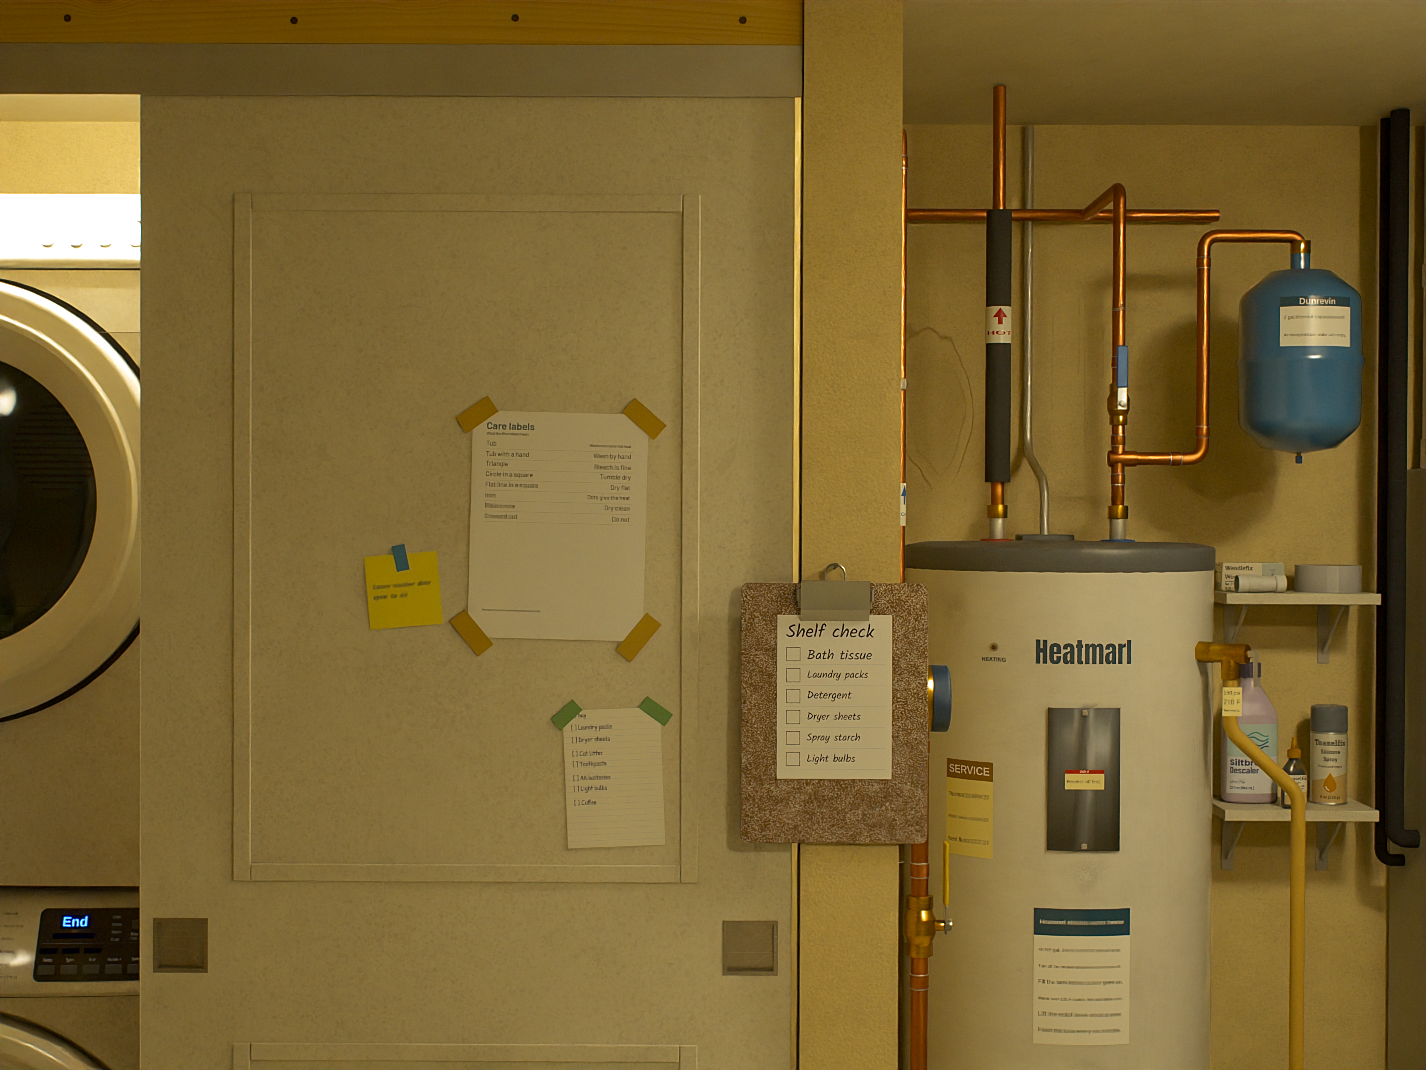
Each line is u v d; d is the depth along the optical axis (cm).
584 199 242.1
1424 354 354.9
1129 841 304.3
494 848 243.4
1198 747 312.7
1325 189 361.0
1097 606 302.9
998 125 326.2
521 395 242.8
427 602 242.9
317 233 242.6
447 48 241.6
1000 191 326.3
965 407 361.8
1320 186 361.0
